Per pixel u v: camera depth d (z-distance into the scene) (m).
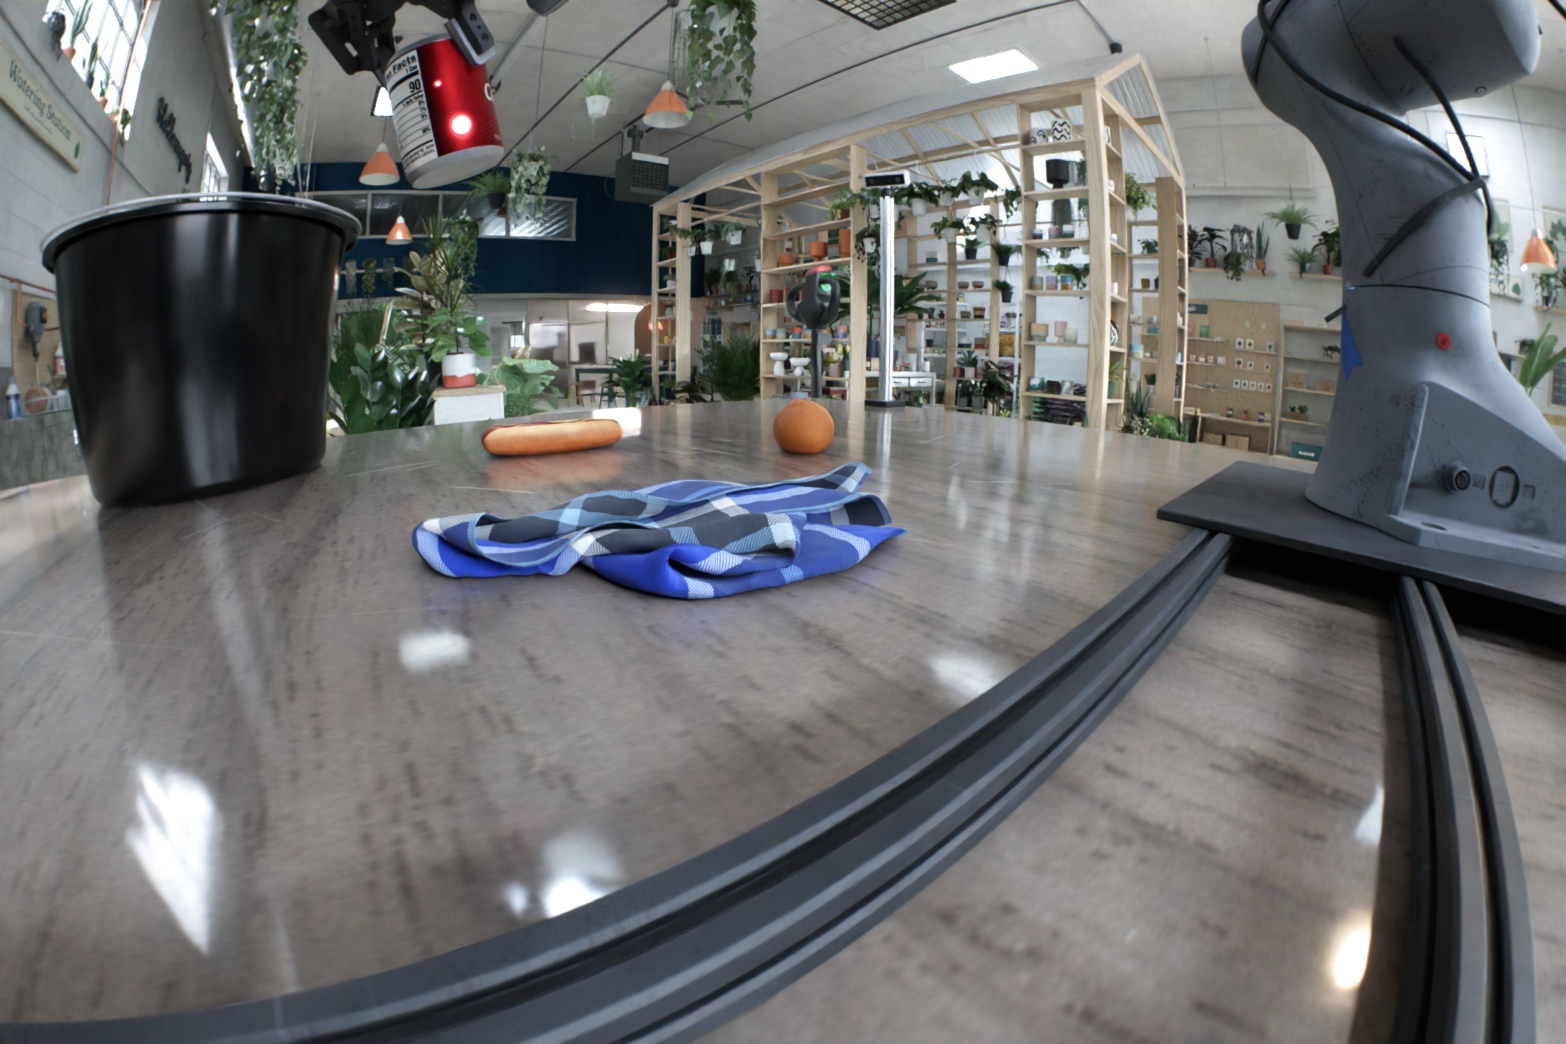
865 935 0.087
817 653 0.195
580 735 0.146
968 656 0.191
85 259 0.258
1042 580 0.257
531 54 6.474
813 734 0.150
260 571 0.239
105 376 0.297
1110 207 3.491
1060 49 6.037
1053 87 3.186
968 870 0.101
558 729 0.147
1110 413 3.799
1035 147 3.429
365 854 0.092
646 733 0.149
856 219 4.770
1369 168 0.209
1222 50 4.890
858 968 0.080
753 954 0.068
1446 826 0.057
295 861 0.085
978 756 0.108
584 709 0.158
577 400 11.682
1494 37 0.096
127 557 0.235
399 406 1.304
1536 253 2.063
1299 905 0.071
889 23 6.026
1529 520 0.159
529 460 0.561
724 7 2.826
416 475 0.488
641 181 9.761
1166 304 4.592
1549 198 2.400
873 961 0.081
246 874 0.076
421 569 0.259
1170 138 4.159
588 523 0.283
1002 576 0.263
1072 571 0.267
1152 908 0.082
